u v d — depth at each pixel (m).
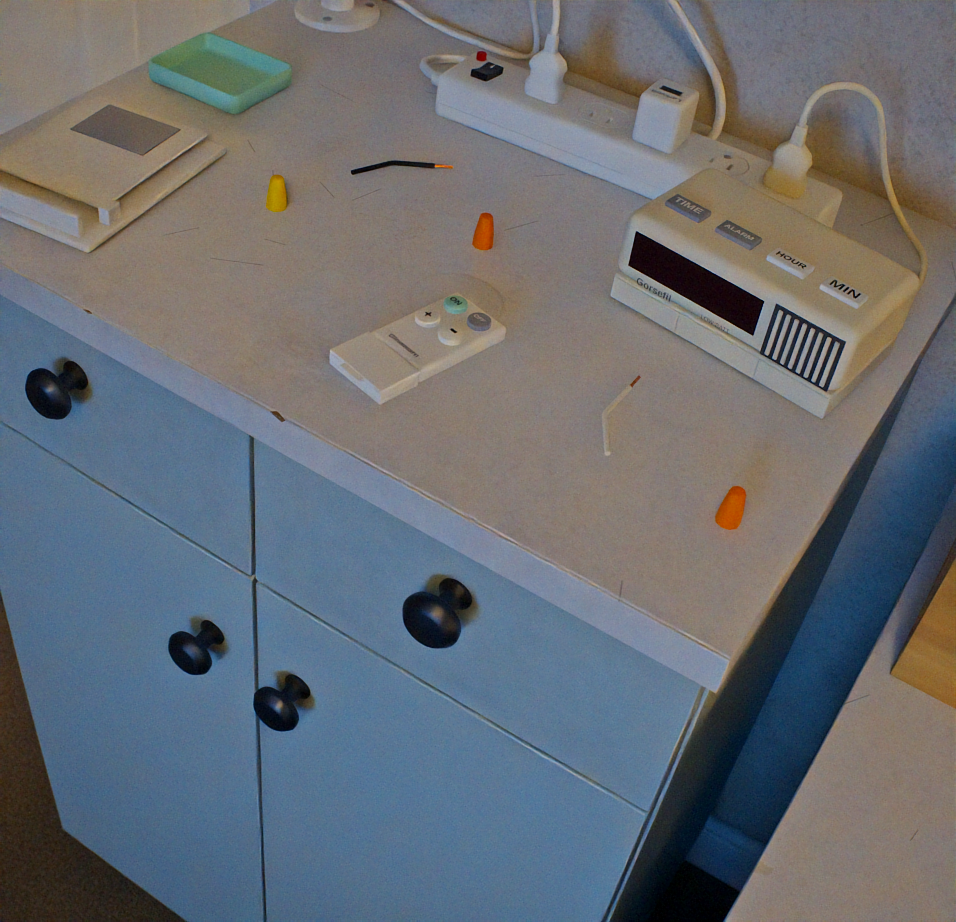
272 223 0.764
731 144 0.899
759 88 0.879
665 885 1.269
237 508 0.746
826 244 0.701
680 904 1.399
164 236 0.743
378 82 0.908
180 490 0.770
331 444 0.632
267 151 0.823
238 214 0.767
